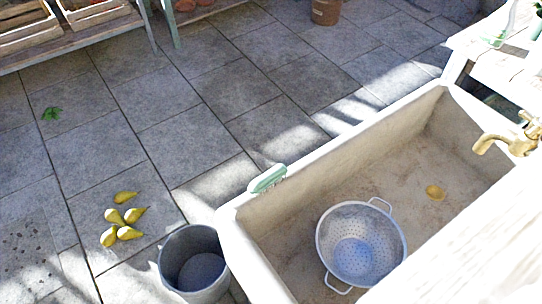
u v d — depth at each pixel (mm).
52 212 1767
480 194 1118
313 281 952
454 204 1096
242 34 2729
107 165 1948
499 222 173
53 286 1536
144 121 2156
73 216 1752
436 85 1126
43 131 2112
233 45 2648
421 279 156
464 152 1174
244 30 2761
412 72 2427
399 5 2982
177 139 2062
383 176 1164
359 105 2227
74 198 1817
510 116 1832
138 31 2765
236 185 1860
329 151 960
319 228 925
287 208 999
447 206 1092
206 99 2273
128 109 2222
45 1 2239
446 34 2710
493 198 182
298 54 2561
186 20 2531
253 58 2535
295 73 2427
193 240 1513
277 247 1014
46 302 1497
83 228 1710
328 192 1119
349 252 982
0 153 2008
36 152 2010
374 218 976
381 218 959
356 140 993
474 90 2293
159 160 1968
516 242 167
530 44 1161
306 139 2054
